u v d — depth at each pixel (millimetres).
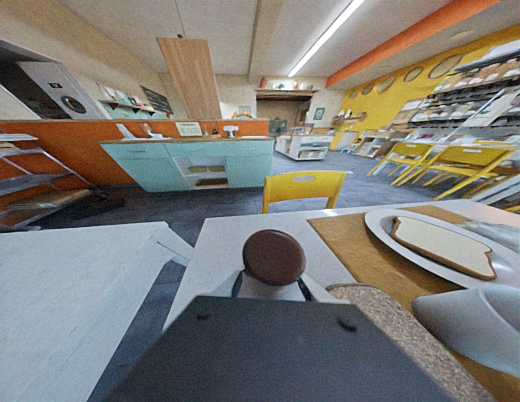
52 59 1510
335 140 4500
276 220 268
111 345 156
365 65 2883
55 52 1546
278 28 2109
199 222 1119
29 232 245
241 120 1350
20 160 1225
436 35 1896
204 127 1374
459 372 87
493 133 1902
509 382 94
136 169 1277
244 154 1273
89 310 136
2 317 132
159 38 938
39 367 103
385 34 2276
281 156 3925
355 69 3128
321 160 3337
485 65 1711
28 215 1057
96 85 1967
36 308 138
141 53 2724
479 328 88
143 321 537
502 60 1600
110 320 157
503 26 1744
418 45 2118
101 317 149
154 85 3391
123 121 1249
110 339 155
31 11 1390
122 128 1191
